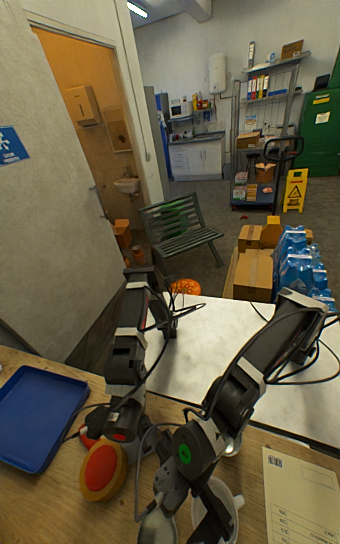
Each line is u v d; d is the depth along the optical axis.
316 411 0.628
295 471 0.497
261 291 1.346
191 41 4.182
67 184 1.335
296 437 0.614
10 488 0.550
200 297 1.046
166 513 0.315
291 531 0.441
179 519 0.468
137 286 0.510
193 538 0.371
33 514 0.510
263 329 0.295
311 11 3.594
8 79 1.009
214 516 0.361
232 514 0.459
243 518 0.458
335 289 2.021
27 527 0.498
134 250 2.636
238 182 3.542
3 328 1.136
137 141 2.351
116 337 0.444
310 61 3.883
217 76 4.098
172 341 0.874
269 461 0.513
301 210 3.267
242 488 0.488
